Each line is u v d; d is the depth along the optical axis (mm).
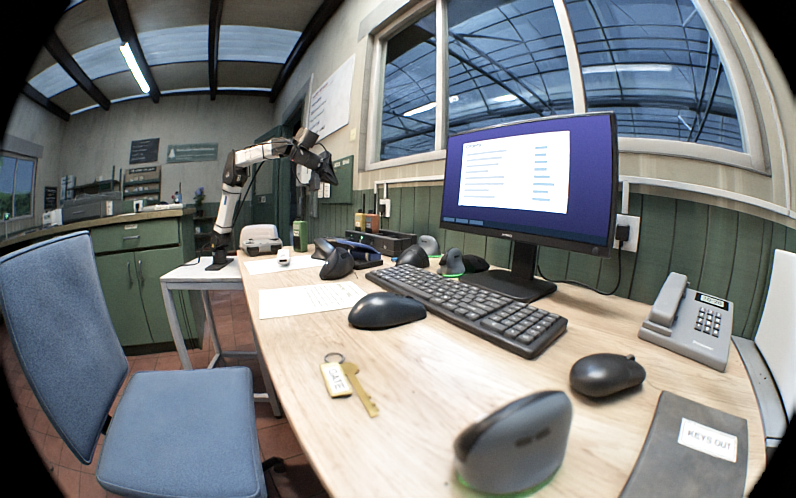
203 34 1662
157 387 408
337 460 148
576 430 162
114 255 850
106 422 225
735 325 220
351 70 1455
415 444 171
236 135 3716
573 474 117
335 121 1673
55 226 493
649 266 437
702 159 281
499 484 112
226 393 485
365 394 228
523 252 618
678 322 259
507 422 118
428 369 278
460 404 219
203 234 3368
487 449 115
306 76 2337
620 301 469
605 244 376
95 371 238
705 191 286
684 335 230
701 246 317
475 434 120
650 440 108
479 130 614
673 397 142
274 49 2549
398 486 130
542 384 238
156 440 264
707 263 303
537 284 573
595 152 377
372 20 1241
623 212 473
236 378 561
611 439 138
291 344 309
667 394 151
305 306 433
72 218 590
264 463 599
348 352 306
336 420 191
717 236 276
